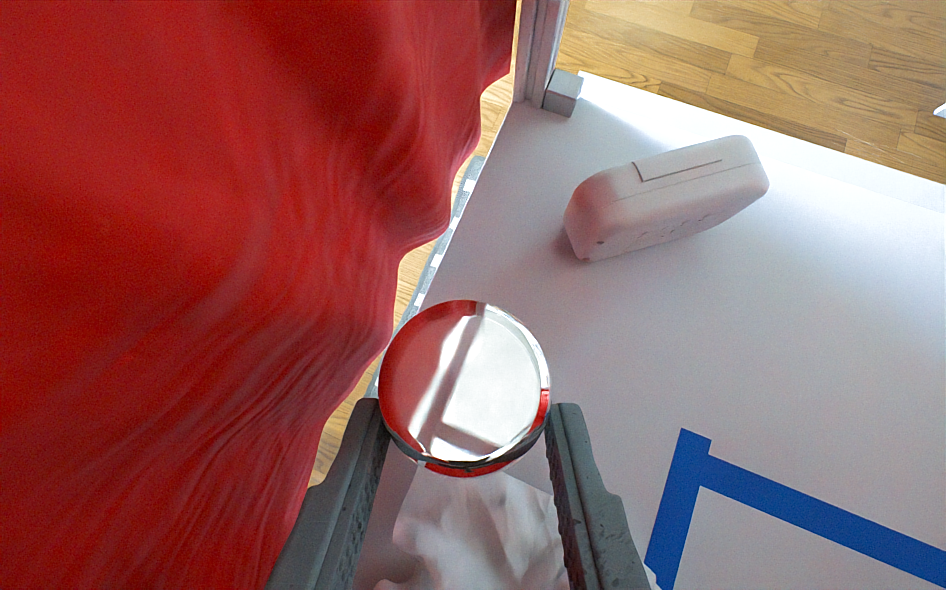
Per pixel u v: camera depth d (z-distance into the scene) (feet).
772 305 1.101
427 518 0.941
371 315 0.915
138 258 0.318
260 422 0.701
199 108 0.363
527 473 1.024
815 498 0.986
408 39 0.560
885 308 1.088
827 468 1.001
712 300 1.111
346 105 0.557
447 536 0.928
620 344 1.092
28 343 0.282
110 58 0.281
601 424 1.045
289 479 0.923
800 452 1.012
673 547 0.972
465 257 1.167
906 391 1.037
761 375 1.059
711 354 1.077
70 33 0.254
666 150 1.224
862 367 1.055
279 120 0.482
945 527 0.962
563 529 0.345
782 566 0.955
